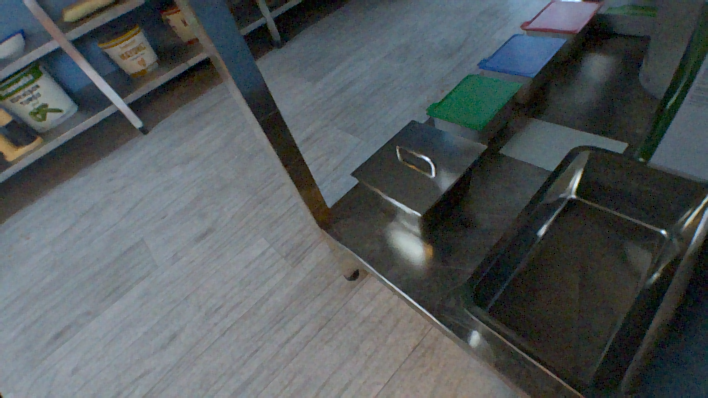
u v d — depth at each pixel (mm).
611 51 751
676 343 370
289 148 488
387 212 585
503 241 404
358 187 674
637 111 613
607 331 395
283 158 489
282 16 2392
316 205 585
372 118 1234
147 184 1347
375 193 560
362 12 2011
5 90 1351
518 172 592
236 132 1436
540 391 375
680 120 394
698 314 381
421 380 622
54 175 1642
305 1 2492
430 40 1531
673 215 430
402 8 1884
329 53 1732
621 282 426
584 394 287
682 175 399
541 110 682
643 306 368
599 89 678
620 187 460
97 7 1422
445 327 449
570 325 409
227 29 358
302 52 1839
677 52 547
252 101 415
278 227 988
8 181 1755
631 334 345
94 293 1008
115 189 1389
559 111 667
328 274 833
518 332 420
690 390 337
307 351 716
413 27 1674
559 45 685
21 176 1749
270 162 1220
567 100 682
